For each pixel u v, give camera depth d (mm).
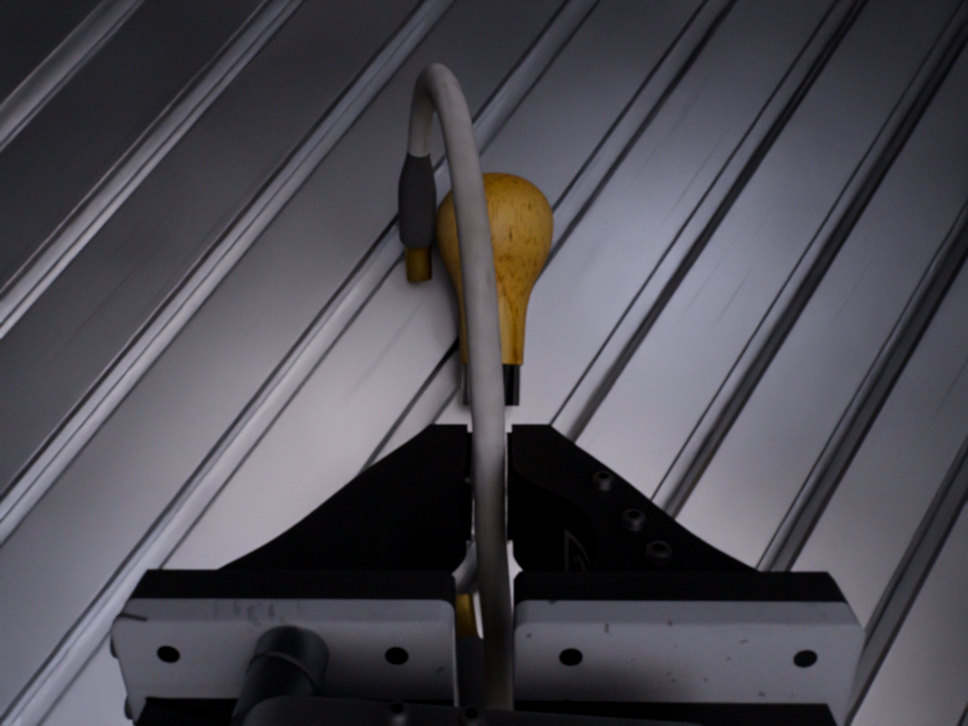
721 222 295
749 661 101
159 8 284
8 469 249
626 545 129
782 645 99
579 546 141
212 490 266
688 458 288
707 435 291
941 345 296
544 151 291
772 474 279
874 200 304
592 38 303
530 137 292
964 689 272
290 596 104
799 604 101
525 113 293
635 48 304
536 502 149
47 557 245
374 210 279
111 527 249
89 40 286
